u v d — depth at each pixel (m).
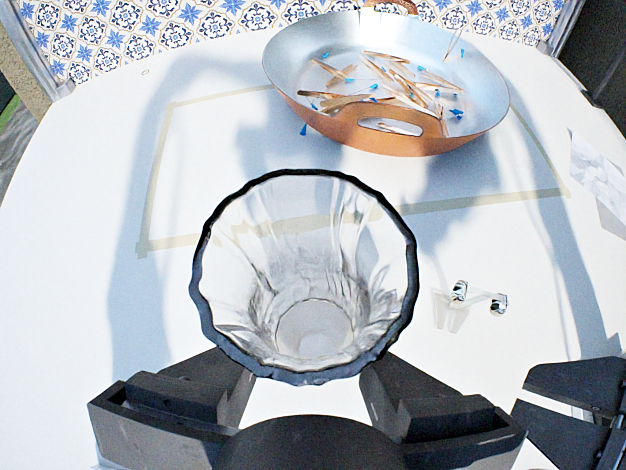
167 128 0.395
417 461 0.064
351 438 0.055
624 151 0.407
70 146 0.399
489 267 0.291
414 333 0.262
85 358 0.241
